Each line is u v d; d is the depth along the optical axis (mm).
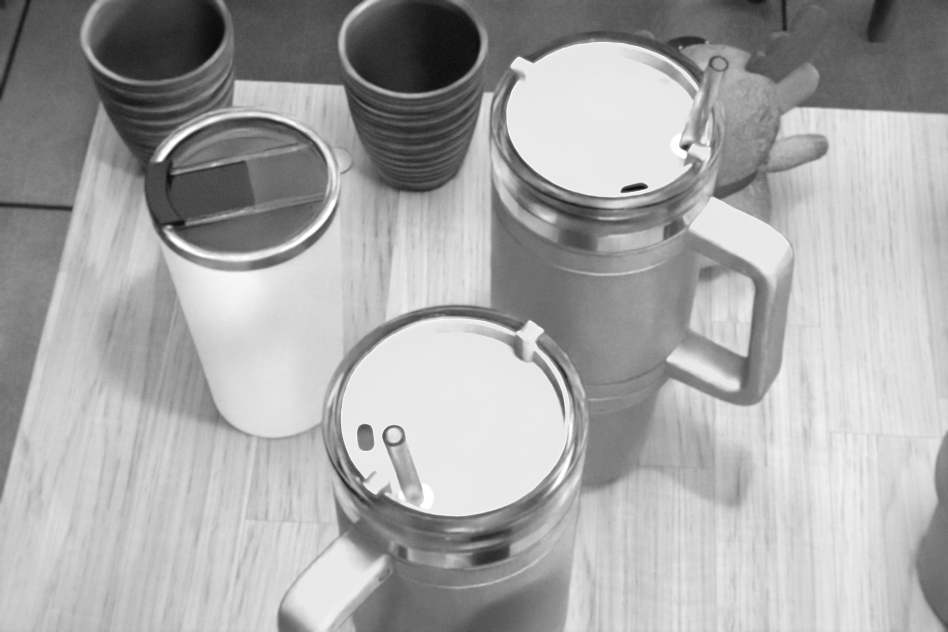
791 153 953
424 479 637
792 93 921
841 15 2135
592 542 892
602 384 807
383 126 955
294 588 638
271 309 818
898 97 2060
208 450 921
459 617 675
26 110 2039
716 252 732
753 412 936
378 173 1028
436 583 651
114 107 961
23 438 924
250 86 1066
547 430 649
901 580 881
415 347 669
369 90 935
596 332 771
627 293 748
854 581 880
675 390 944
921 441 927
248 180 807
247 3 2139
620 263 729
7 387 1824
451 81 1014
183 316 969
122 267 988
